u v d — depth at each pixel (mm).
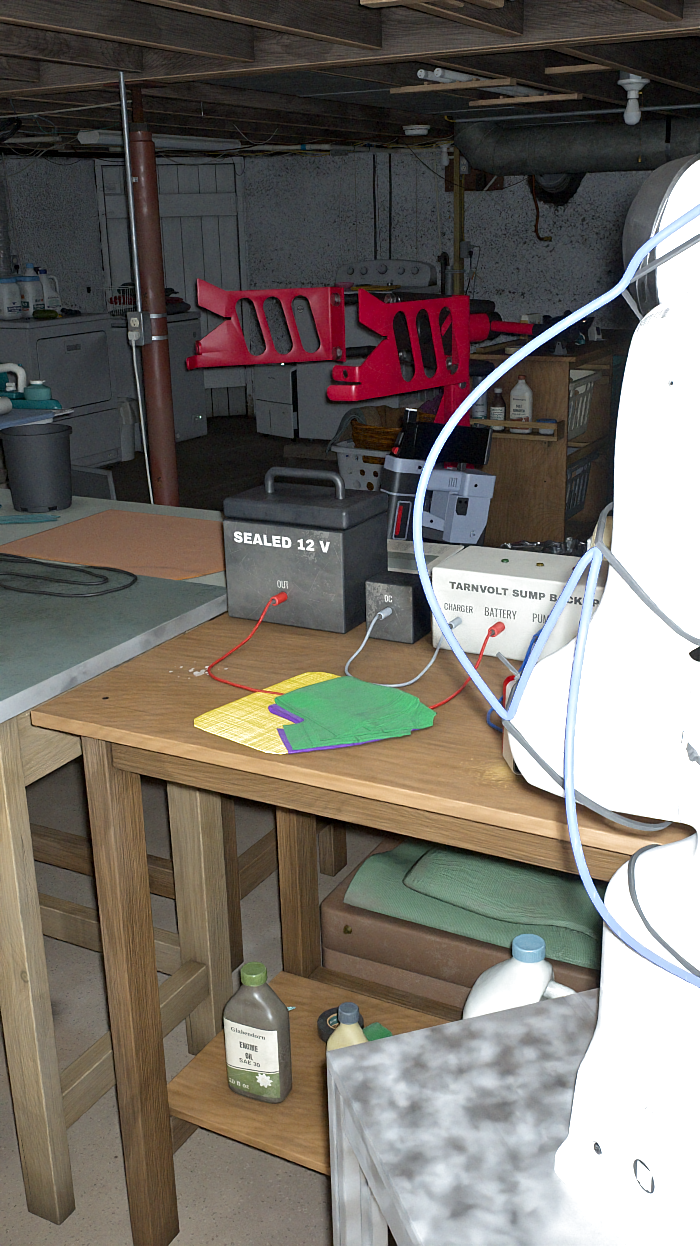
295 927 2042
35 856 2614
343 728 1392
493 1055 1045
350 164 8378
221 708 1490
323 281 8736
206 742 1399
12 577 2075
